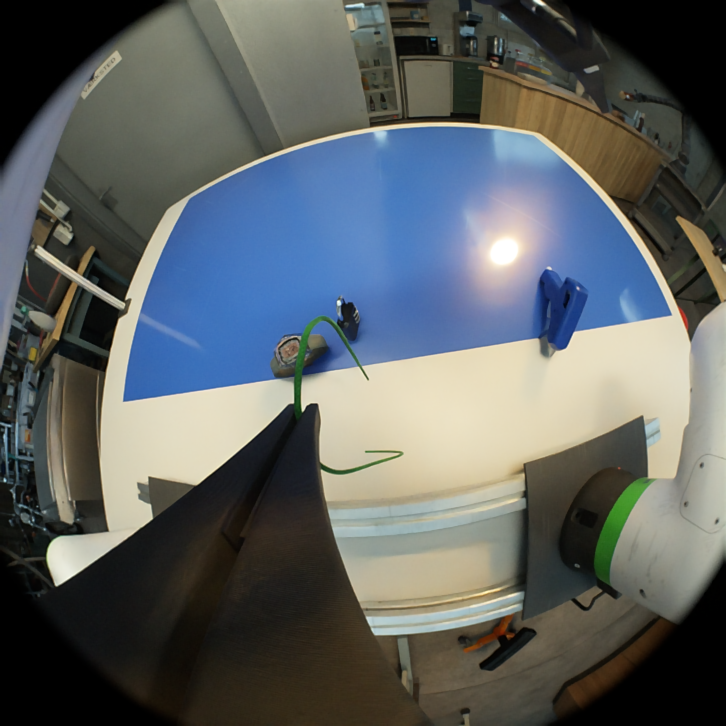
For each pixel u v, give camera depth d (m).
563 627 0.448
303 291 0.400
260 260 0.447
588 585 0.138
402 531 0.233
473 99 1.551
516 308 0.328
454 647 0.585
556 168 0.428
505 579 0.213
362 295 0.378
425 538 0.258
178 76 0.249
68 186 0.306
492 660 0.372
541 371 0.295
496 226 0.382
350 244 0.417
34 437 0.394
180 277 0.498
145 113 0.320
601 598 0.440
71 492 0.340
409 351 0.337
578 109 0.551
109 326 1.412
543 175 0.420
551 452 0.259
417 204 0.427
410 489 0.283
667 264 0.904
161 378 0.410
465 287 0.353
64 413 0.440
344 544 0.272
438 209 0.414
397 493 0.284
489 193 0.414
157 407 0.391
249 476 0.052
